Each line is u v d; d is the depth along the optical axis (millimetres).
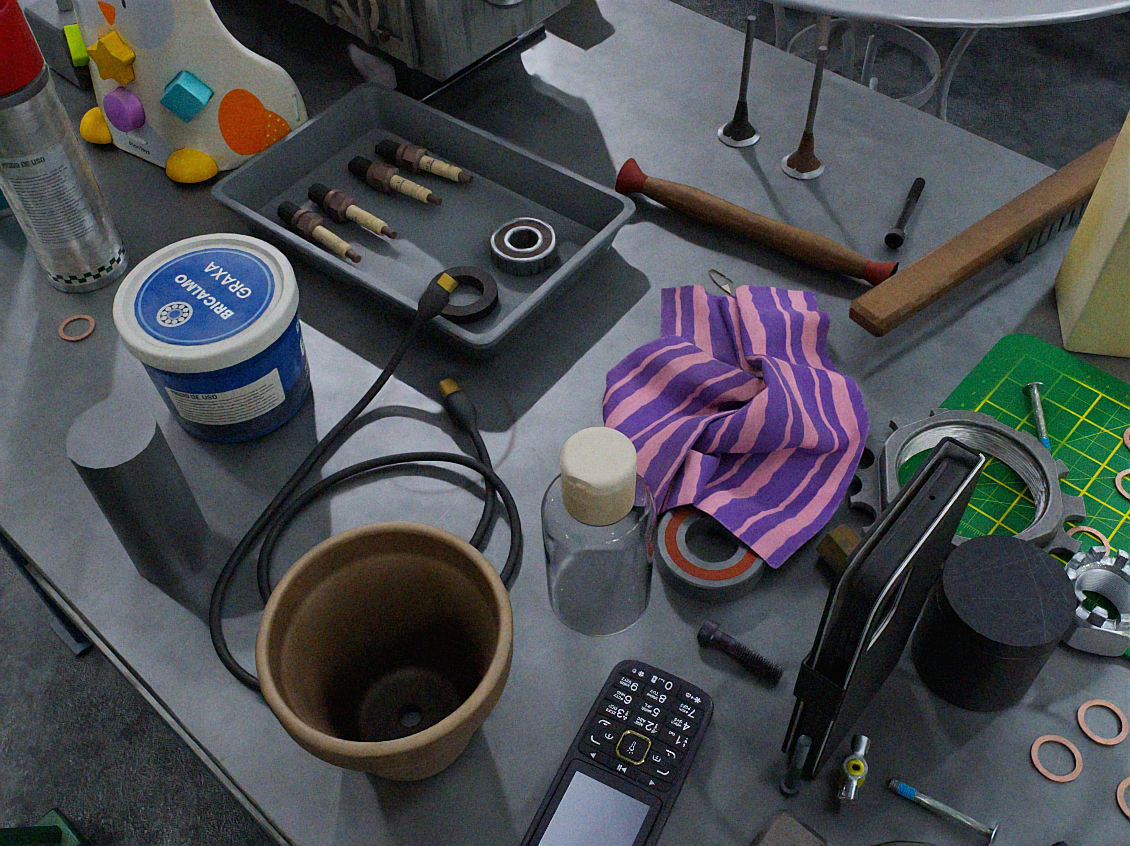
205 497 660
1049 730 553
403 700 567
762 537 609
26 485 670
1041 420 663
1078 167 770
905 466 654
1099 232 672
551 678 579
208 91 810
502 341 714
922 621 564
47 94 679
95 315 761
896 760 546
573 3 995
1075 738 550
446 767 547
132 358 734
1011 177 824
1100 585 591
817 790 538
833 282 759
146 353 617
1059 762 543
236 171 800
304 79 933
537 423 688
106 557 635
